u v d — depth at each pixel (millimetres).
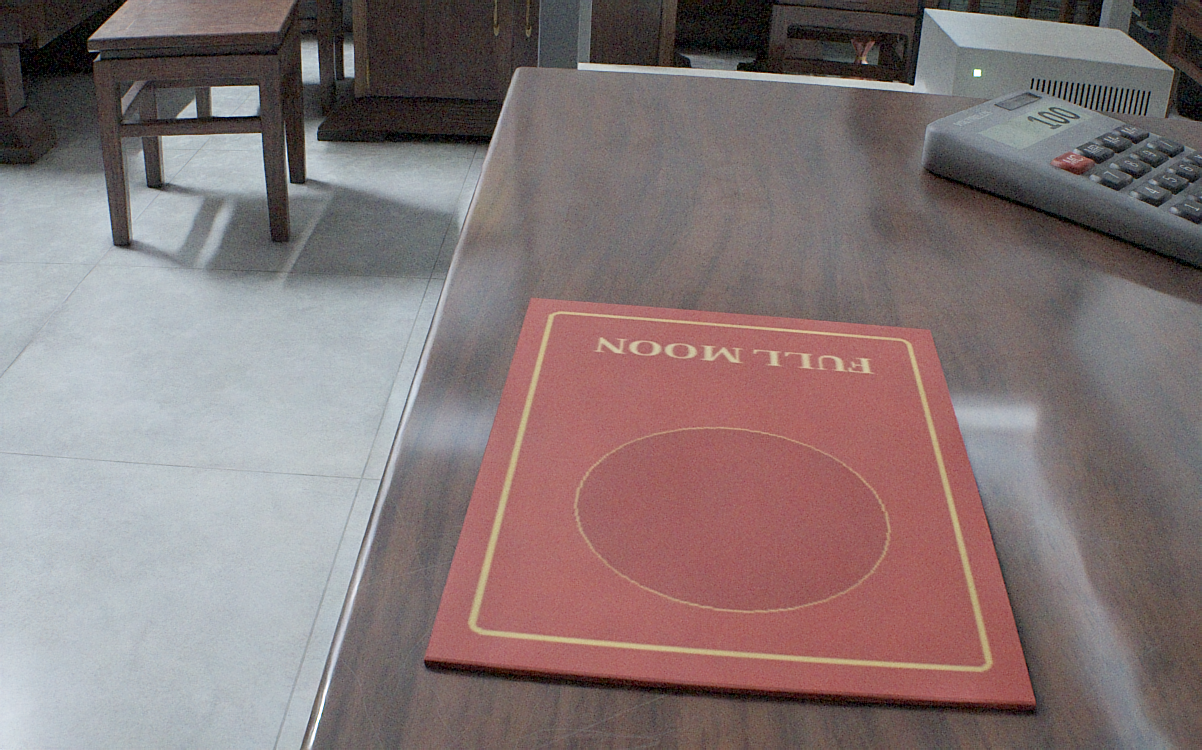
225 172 2537
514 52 2682
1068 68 1952
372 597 260
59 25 2649
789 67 2600
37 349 1862
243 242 2233
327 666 242
